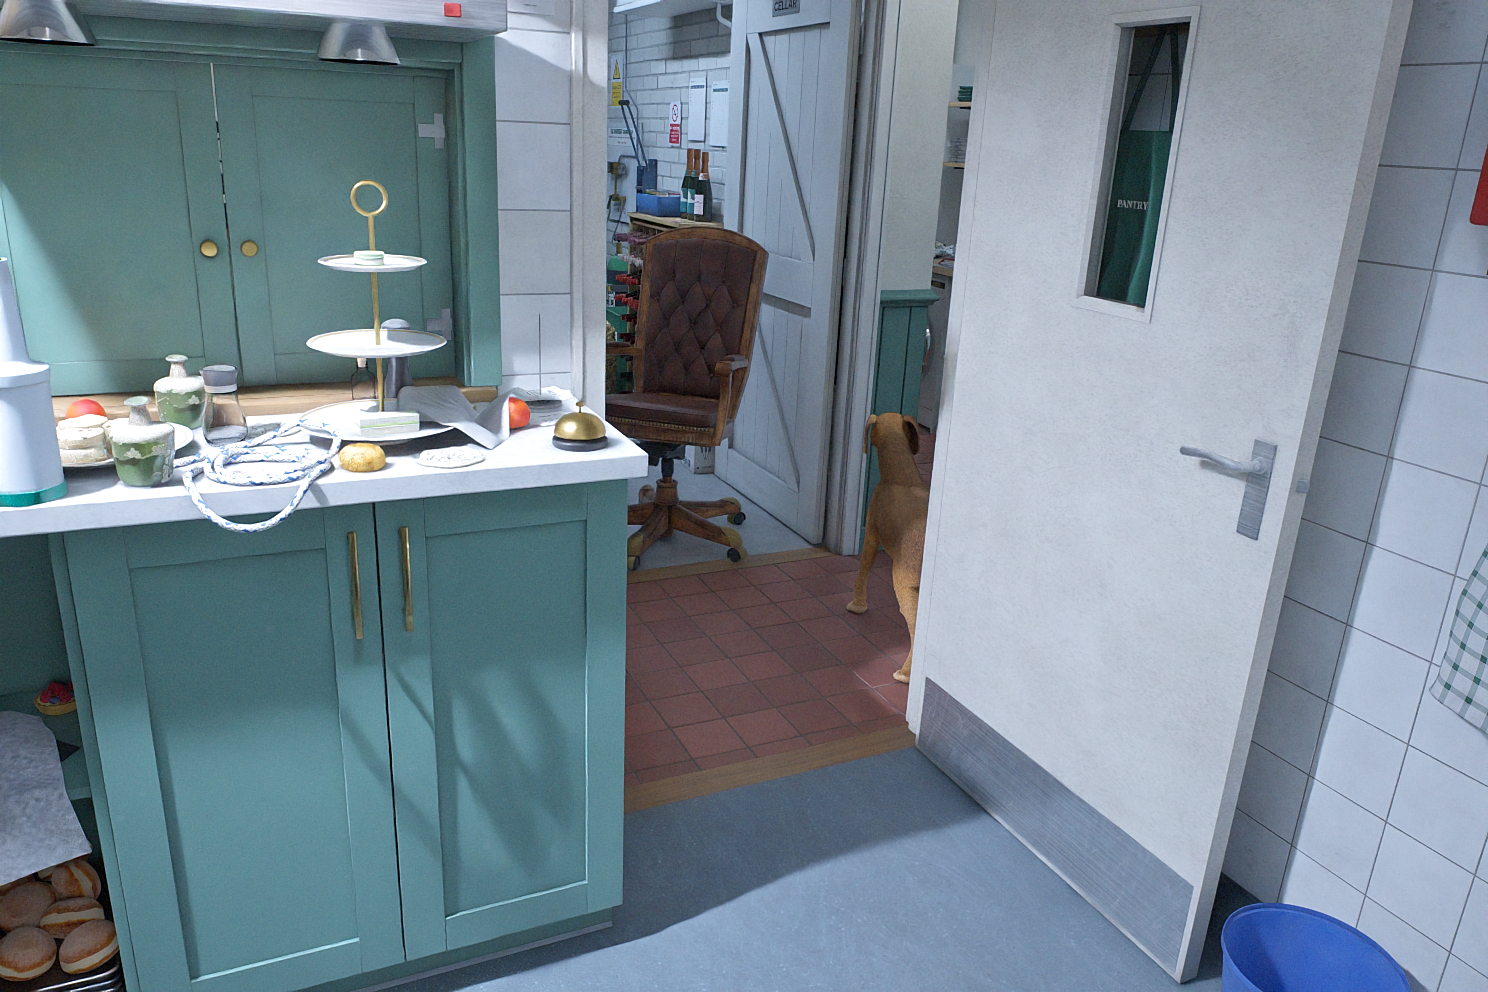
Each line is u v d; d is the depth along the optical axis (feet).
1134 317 6.384
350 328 6.379
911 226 12.297
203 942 5.497
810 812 8.134
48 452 4.448
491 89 6.006
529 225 6.383
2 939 5.462
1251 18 5.481
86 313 5.765
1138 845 6.773
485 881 6.127
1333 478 6.039
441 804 5.852
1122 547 6.668
